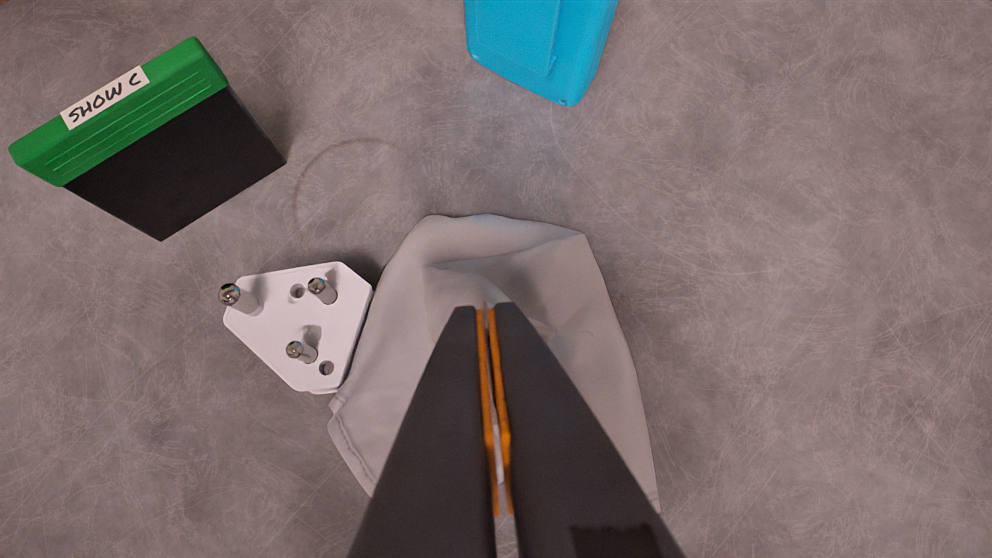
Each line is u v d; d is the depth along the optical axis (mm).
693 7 340
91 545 284
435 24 337
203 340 303
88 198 252
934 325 308
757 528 289
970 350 306
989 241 317
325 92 329
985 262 315
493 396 118
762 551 287
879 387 302
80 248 311
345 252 312
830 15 341
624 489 80
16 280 308
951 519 290
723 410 299
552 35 254
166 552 284
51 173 227
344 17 337
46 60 331
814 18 340
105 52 332
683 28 338
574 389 99
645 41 336
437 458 87
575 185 320
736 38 337
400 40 335
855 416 299
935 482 294
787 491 292
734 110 329
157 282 308
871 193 321
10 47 332
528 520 78
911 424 299
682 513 290
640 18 339
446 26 337
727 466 294
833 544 288
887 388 302
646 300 309
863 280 312
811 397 301
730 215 318
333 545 286
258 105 327
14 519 286
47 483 289
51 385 298
